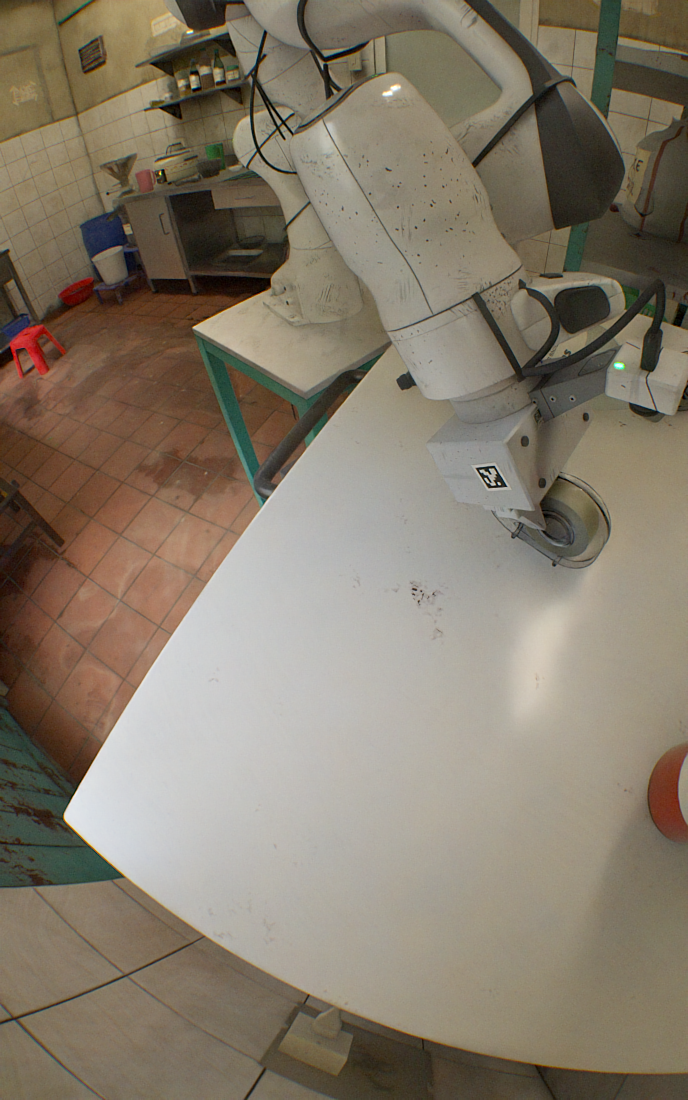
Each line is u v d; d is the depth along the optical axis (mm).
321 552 339
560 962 157
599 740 242
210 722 257
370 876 199
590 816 213
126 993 241
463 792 229
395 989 154
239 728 255
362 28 199
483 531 348
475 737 251
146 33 1566
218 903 183
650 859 189
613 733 244
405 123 150
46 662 1104
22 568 1325
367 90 143
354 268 207
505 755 242
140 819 212
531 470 236
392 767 241
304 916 182
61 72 1788
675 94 543
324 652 289
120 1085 110
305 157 167
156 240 2360
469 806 224
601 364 191
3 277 2099
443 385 226
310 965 163
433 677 277
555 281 203
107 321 2590
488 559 331
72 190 2551
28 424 1894
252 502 1493
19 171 2022
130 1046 164
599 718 252
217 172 2081
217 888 189
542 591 313
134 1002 233
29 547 1386
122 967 283
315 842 212
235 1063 206
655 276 628
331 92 343
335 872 200
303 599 314
